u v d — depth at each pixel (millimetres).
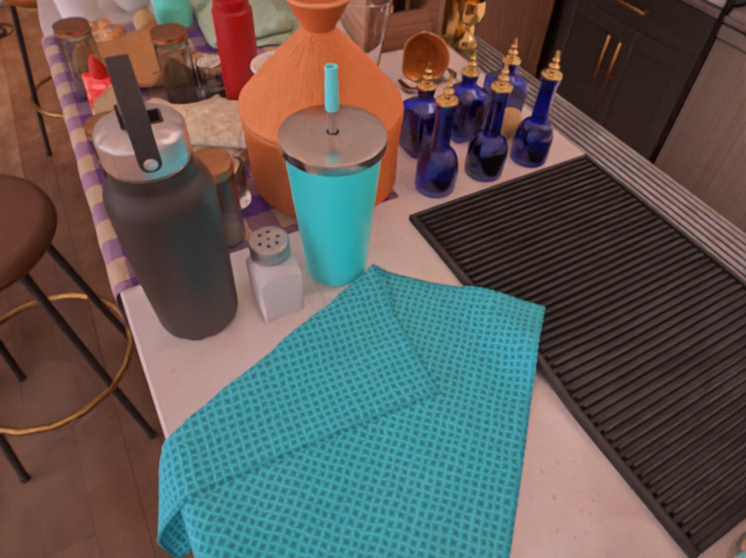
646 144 2078
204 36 978
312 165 472
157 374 532
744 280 641
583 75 2240
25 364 1733
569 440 507
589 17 2104
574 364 545
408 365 548
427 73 713
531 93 939
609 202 724
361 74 610
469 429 507
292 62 593
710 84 1776
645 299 614
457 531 447
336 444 492
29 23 3288
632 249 667
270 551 430
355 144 491
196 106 750
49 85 2829
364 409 513
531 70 2398
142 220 420
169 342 557
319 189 497
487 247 659
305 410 510
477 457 490
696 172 1932
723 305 614
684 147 1940
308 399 517
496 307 589
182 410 508
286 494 460
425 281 625
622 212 714
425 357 558
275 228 538
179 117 413
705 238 716
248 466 472
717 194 1889
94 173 724
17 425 1597
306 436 493
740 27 1631
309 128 504
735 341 585
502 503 463
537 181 755
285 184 650
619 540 450
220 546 428
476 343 570
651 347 572
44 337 1804
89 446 1567
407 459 485
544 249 659
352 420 505
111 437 1588
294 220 684
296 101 594
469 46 1008
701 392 544
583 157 790
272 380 520
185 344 557
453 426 509
